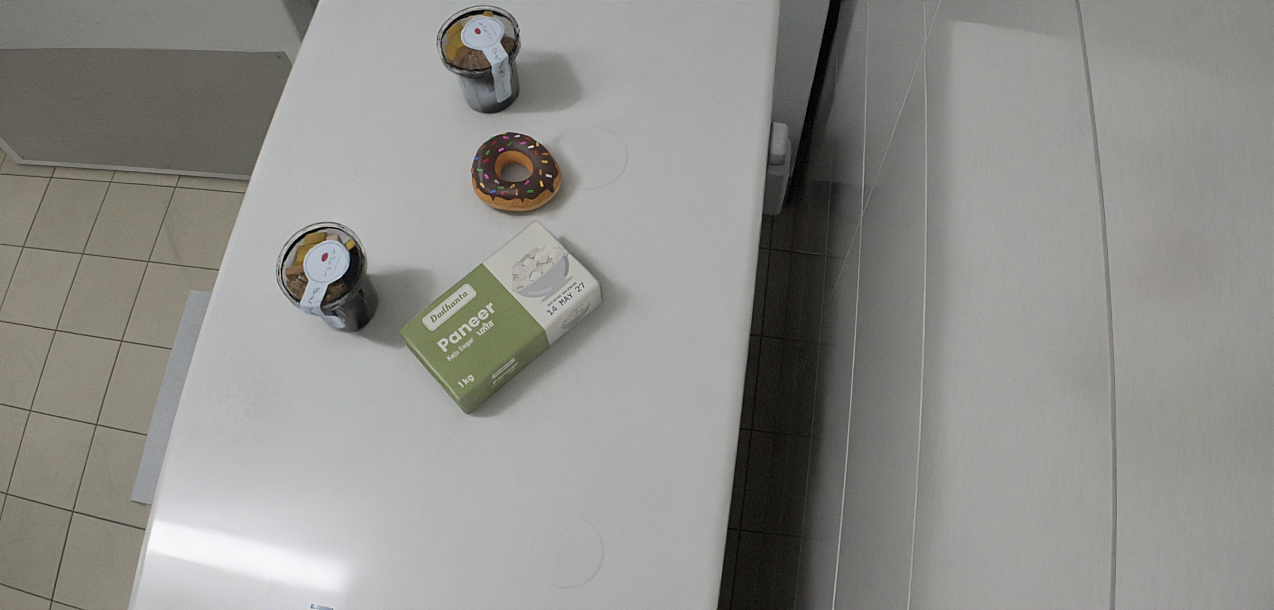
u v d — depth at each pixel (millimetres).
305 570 929
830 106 1500
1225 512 229
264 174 1106
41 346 1962
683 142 1111
